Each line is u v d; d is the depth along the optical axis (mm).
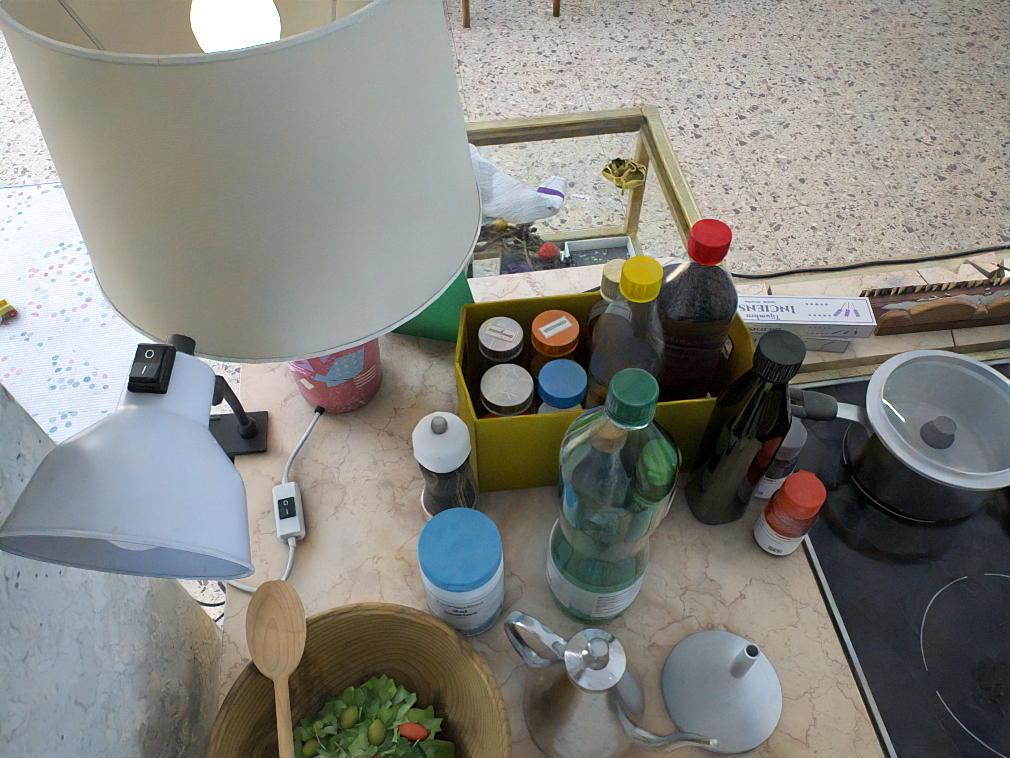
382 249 565
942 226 2256
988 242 2217
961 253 1050
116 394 1922
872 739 677
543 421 721
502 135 1410
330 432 865
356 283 569
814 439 877
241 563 373
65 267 2176
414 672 692
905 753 688
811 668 713
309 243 530
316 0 694
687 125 2539
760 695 660
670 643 727
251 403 888
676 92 2645
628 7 2964
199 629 792
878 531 811
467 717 664
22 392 1927
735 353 805
